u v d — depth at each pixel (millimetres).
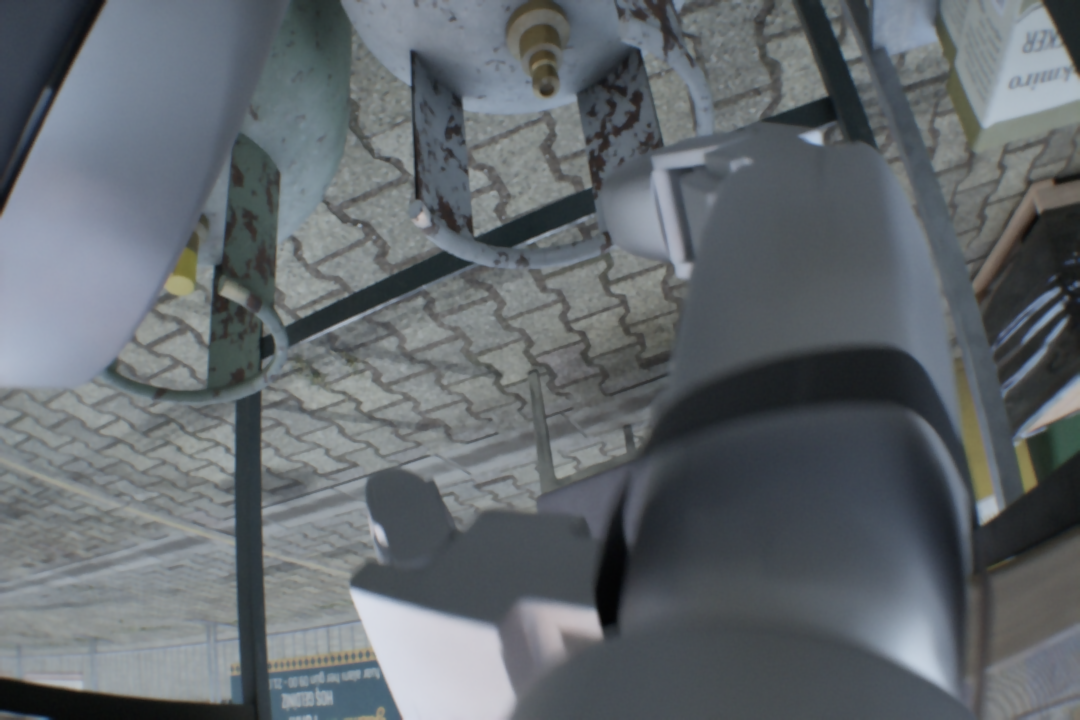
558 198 1384
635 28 392
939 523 57
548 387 2151
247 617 830
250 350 707
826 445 62
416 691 109
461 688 100
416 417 2181
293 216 724
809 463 62
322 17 644
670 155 163
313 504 2797
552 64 511
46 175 77
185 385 1752
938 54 1129
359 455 2385
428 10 519
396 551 114
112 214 90
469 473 2736
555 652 93
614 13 541
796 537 59
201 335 1568
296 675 4760
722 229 93
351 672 4603
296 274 1434
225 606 4615
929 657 51
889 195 82
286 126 626
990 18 550
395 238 1399
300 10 609
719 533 63
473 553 106
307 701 4666
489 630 90
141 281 100
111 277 95
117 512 2576
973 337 659
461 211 569
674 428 65
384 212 1322
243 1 107
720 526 64
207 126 102
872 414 62
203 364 1676
